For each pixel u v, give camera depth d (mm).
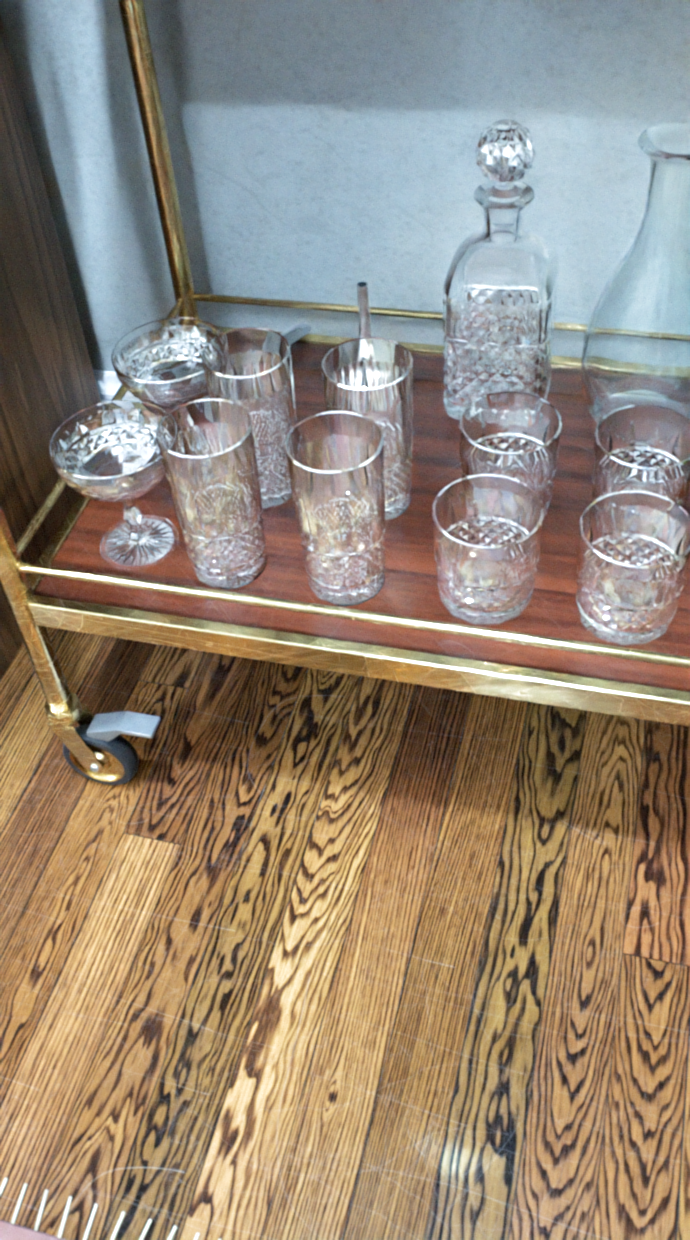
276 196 1120
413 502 974
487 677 832
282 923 970
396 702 1130
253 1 990
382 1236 792
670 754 1063
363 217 1112
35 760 1112
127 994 934
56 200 1189
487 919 960
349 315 1197
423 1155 829
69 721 1014
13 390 1134
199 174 1125
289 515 974
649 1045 873
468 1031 892
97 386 1346
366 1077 872
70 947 967
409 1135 839
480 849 1007
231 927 970
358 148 1063
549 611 874
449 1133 838
